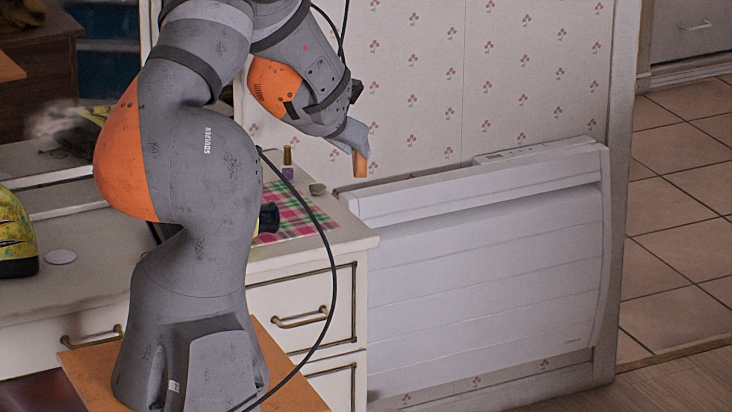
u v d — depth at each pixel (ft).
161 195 9.269
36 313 10.984
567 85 13.923
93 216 12.049
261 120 12.907
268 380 9.955
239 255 9.516
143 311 9.609
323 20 12.827
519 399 14.810
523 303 14.009
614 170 14.364
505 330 14.062
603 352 15.006
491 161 13.706
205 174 9.232
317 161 13.225
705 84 20.770
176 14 9.612
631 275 16.803
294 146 13.098
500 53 13.558
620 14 13.842
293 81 10.790
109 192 9.370
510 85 13.700
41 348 11.143
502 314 13.966
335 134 11.400
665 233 17.543
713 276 16.798
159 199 9.285
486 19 13.397
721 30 21.271
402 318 13.565
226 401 9.596
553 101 13.922
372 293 13.375
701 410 14.819
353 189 13.444
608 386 15.127
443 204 13.455
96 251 11.621
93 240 11.752
